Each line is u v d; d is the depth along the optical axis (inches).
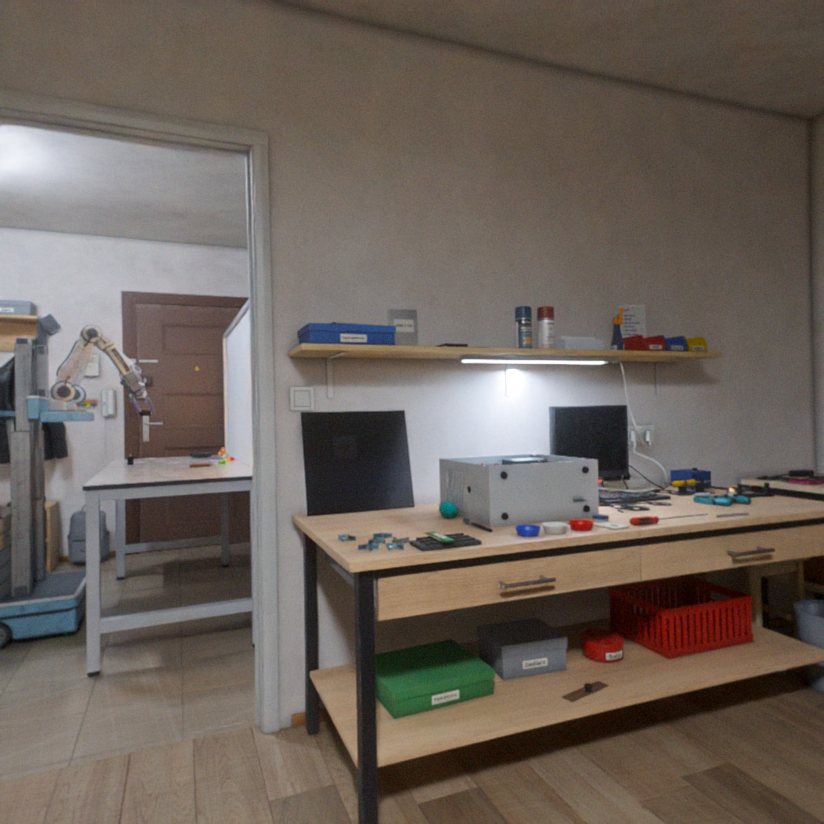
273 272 83.82
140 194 155.26
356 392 87.93
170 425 196.32
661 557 71.51
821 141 121.69
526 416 98.49
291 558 84.10
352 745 62.70
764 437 118.05
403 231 91.05
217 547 198.39
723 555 75.07
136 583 157.91
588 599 102.35
